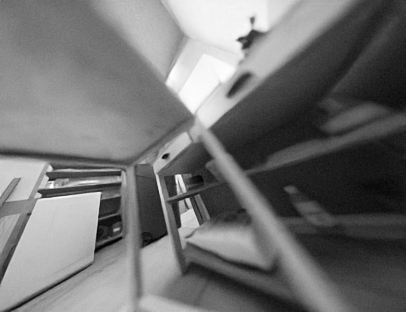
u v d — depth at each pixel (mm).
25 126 185
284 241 128
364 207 316
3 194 1088
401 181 226
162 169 573
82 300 430
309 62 194
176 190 1232
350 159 340
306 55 179
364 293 153
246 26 459
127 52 126
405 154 266
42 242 670
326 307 101
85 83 154
